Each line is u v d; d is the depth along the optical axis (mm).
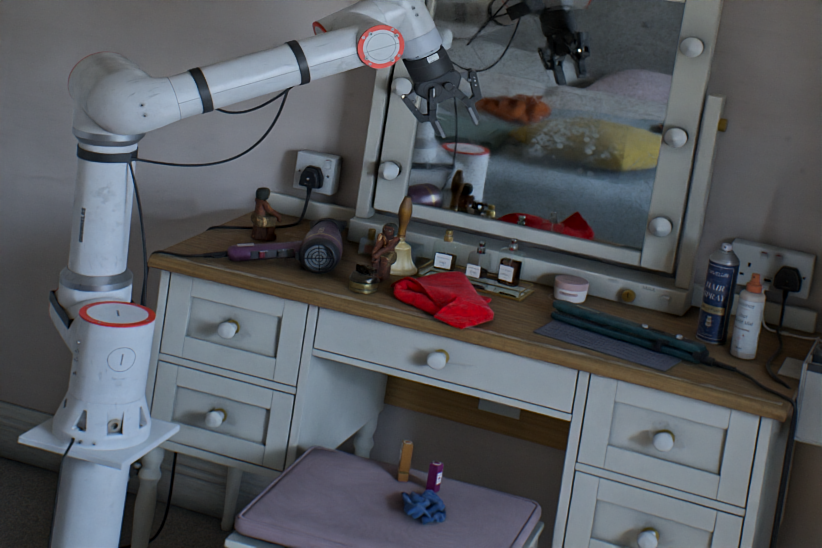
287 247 3124
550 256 3239
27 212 3759
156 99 2555
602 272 3173
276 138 3517
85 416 2607
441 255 3160
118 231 2715
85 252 2709
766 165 3151
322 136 3478
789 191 3140
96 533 2644
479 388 2907
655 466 2806
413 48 2812
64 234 3729
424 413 3420
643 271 3256
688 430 2788
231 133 3555
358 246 3315
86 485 2628
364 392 3328
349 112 3451
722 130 3081
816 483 3177
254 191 3548
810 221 3132
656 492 2815
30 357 3790
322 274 3103
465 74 2871
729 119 3167
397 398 3439
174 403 3139
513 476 3395
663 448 2762
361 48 2657
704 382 2773
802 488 3187
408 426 3469
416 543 2667
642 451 2820
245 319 3070
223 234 3290
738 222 3180
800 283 3101
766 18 3124
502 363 2887
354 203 3466
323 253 3100
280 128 3512
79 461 2626
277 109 3510
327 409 3153
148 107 2553
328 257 3079
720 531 2777
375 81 3314
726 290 2962
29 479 3721
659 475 2805
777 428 2816
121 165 2692
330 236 3114
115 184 2693
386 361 2966
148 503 3185
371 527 2711
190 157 3596
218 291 3076
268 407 3060
